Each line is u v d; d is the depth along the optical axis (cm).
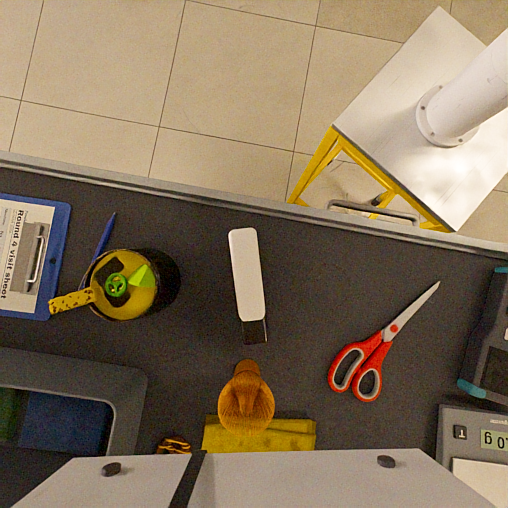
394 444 39.3
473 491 8.6
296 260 40.5
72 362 36.7
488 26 144.5
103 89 136.3
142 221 40.1
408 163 54.9
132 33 138.5
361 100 55.4
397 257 41.0
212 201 40.6
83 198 40.1
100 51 137.4
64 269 39.4
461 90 45.8
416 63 56.2
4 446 37.1
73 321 39.0
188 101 137.3
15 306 38.5
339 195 136.7
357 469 9.8
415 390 39.9
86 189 40.2
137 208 40.2
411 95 55.8
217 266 40.1
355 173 137.7
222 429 37.5
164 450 38.3
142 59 137.8
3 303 38.5
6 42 136.2
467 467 37.0
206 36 139.6
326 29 141.8
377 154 54.8
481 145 55.6
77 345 38.8
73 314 39.0
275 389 39.3
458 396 40.0
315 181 136.8
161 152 135.3
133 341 39.1
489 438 38.0
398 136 55.2
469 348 39.7
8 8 137.2
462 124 49.8
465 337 40.6
